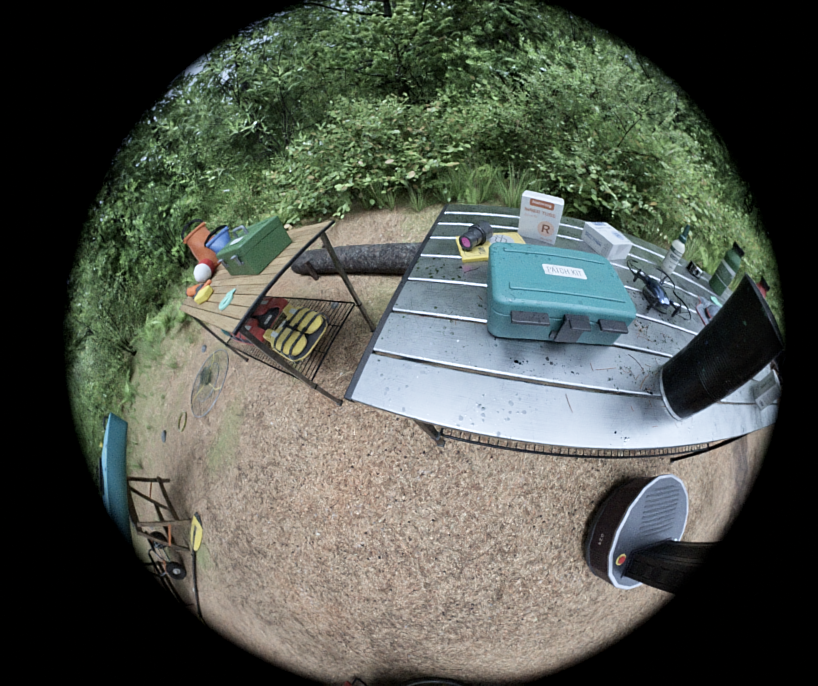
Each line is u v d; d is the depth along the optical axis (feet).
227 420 3.409
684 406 0.392
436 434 1.908
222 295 1.880
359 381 0.847
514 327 0.776
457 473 2.513
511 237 1.253
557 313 0.658
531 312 0.681
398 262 4.572
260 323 3.573
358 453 2.851
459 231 1.422
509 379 0.755
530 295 0.675
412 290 1.111
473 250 1.208
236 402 3.670
